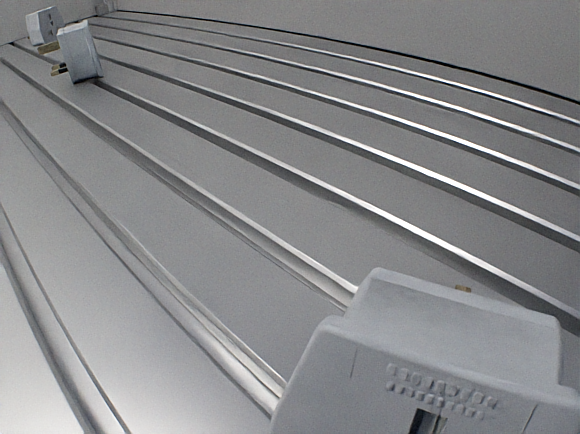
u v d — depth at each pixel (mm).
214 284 147
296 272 166
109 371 120
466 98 264
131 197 195
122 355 124
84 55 346
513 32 269
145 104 304
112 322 135
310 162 209
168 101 293
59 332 147
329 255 154
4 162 242
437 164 200
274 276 148
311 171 202
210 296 142
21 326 135
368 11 352
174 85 321
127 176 212
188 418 107
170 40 453
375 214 176
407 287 78
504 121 235
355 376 61
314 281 157
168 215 182
